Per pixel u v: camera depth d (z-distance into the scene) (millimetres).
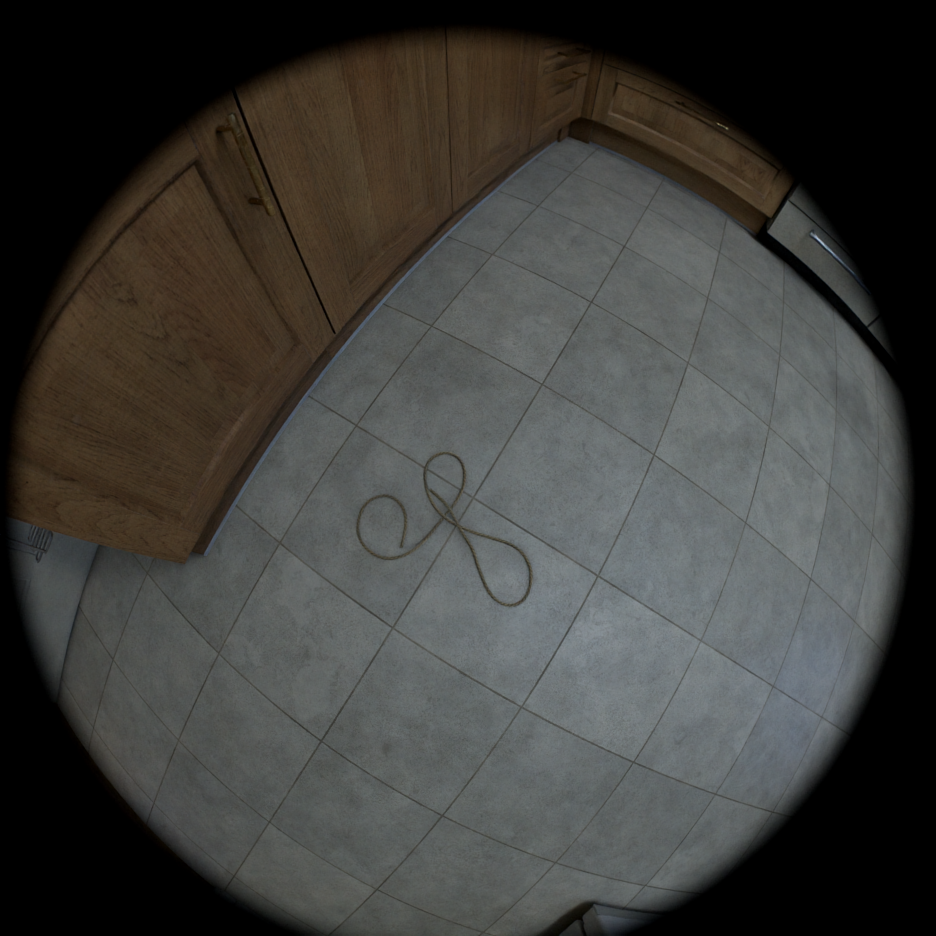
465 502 837
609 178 1120
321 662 762
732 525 814
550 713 732
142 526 509
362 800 685
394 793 691
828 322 987
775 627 749
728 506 825
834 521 806
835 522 805
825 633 732
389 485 848
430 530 825
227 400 583
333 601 792
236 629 776
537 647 766
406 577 803
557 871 627
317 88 320
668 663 746
